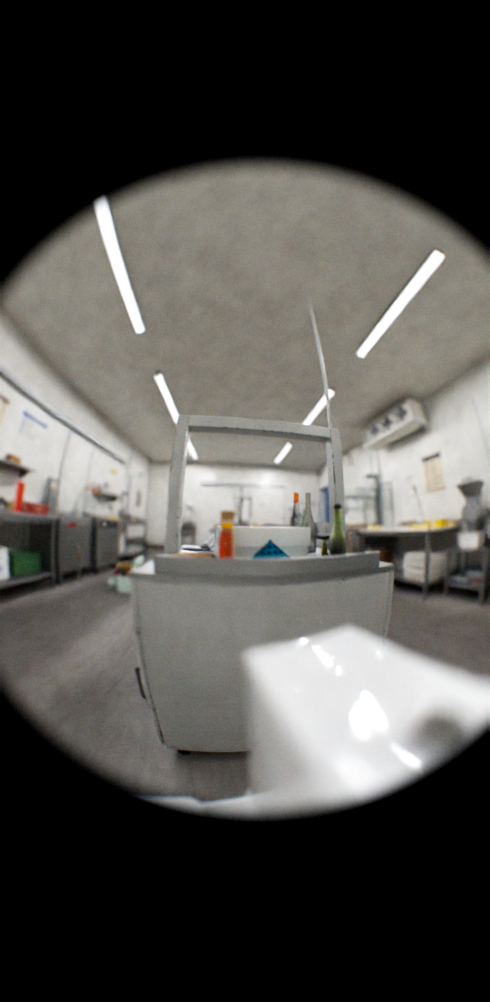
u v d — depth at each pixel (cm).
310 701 10.5
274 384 283.8
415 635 111.5
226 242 87.8
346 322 163.3
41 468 190.9
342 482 92.9
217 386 288.2
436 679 8.9
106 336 162.0
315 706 9.9
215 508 658.1
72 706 36.0
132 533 504.6
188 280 119.8
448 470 228.9
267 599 48.5
